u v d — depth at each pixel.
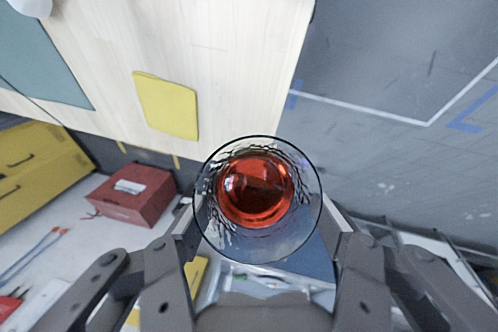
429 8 0.700
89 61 0.294
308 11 0.195
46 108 0.402
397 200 1.561
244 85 0.271
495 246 1.770
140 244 1.682
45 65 0.315
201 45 0.242
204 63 0.259
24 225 1.627
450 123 1.000
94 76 0.313
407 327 1.414
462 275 1.380
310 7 0.193
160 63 0.272
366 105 1.020
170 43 0.248
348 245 0.070
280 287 1.345
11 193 1.387
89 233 1.675
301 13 0.198
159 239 0.072
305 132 1.237
